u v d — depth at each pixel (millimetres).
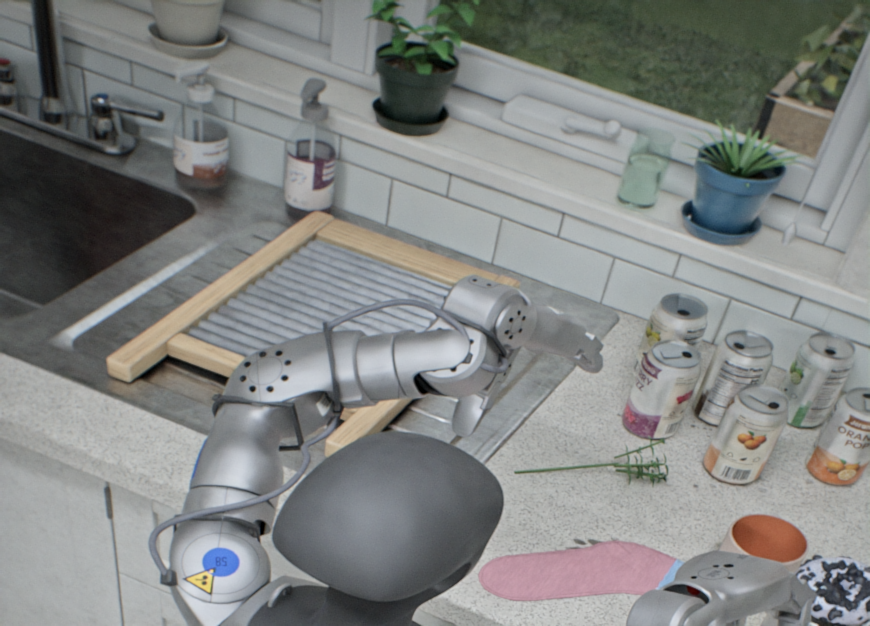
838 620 1122
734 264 1510
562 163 1590
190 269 1553
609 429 1458
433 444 779
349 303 1516
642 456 1433
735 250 1506
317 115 1546
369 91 1644
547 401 1476
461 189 1600
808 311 1527
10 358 1373
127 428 1325
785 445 1492
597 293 1631
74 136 1699
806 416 1495
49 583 1589
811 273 1499
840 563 1135
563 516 1339
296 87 1618
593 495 1371
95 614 1584
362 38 1594
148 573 1463
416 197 1636
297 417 977
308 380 964
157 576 1461
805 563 1150
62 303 1453
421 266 1586
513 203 1584
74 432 1307
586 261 1603
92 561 1494
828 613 1118
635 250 1562
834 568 1133
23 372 1361
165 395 1368
